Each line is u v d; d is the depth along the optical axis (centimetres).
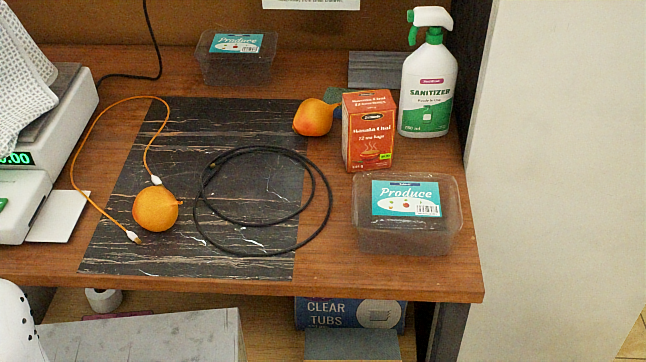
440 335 104.4
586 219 119.1
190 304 176.9
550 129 105.1
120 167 114.5
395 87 131.9
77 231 102.7
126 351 86.5
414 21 104.4
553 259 127.4
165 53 143.9
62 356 86.1
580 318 140.5
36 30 145.6
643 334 186.5
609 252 125.0
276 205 106.6
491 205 118.0
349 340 152.7
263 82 134.6
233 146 118.4
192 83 134.6
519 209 118.3
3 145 100.9
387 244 99.9
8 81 105.5
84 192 107.9
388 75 131.7
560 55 95.5
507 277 132.1
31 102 107.8
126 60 141.8
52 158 108.5
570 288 133.4
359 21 139.3
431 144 118.4
